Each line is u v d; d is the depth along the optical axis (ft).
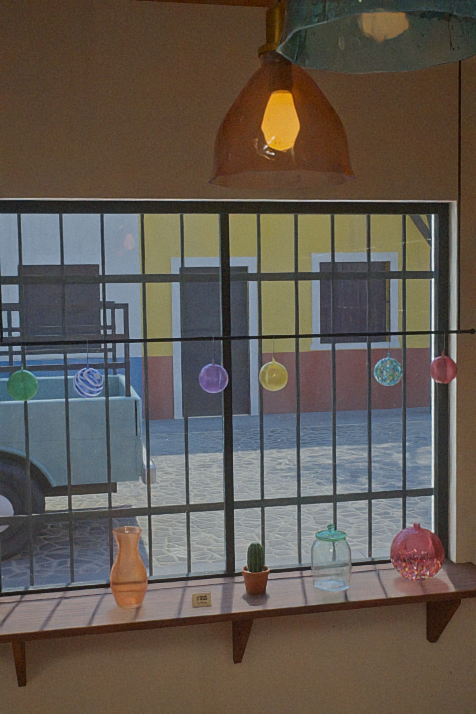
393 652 9.708
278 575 9.457
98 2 8.536
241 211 9.185
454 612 9.183
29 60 8.440
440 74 9.331
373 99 9.195
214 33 8.795
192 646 9.214
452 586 9.019
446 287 9.735
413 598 8.779
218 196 8.924
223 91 8.856
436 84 9.330
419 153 9.346
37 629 8.046
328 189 9.163
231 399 9.327
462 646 9.883
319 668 9.536
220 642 9.276
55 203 8.779
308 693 9.530
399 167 9.310
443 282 9.723
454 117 9.400
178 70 8.746
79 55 8.535
